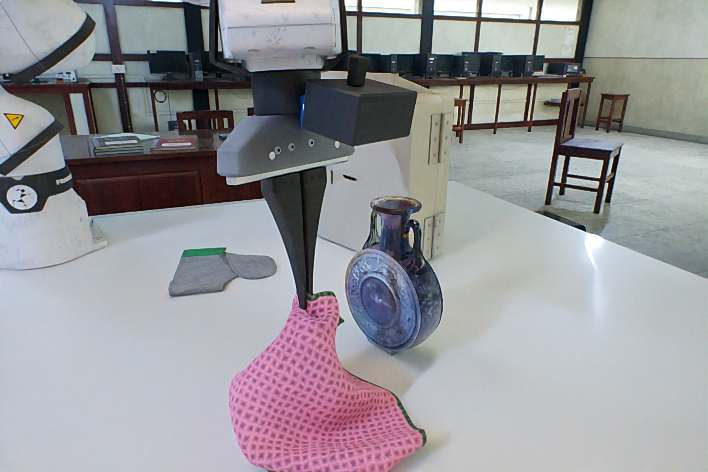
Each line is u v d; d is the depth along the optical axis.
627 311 0.637
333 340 0.409
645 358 0.538
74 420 0.439
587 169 5.505
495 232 0.918
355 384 0.464
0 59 0.666
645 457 0.405
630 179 5.070
